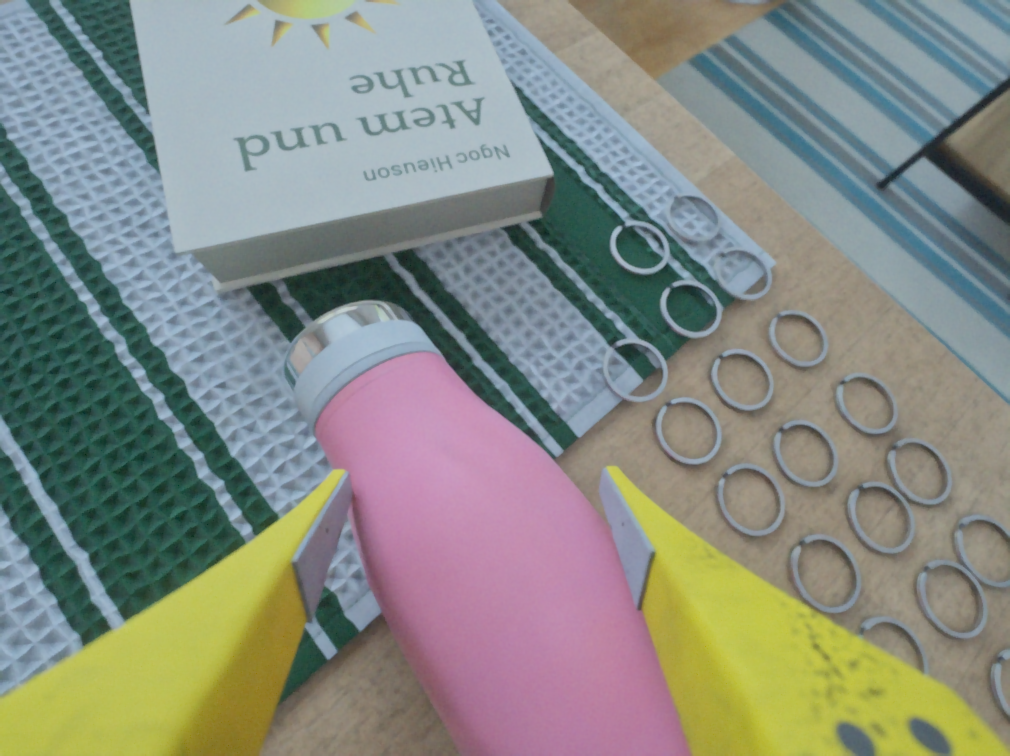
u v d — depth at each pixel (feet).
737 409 0.675
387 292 0.660
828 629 0.231
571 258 0.717
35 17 0.744
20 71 0.707
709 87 4.467
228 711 0.209
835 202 4.171
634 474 0.625
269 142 0.598
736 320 0.726
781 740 0.182
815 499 0.644
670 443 0.646
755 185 0.824
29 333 0.582
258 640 0.238
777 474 0.650
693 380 0.682
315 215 0.571
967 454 0.697
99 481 0.537
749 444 0.660
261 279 0.633
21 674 0.471
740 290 0.735
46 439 0.545
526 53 0.852
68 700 0.187
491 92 0.673
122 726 0.177
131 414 0.565
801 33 4.914
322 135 0.612
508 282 0.689
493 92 0.674
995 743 0.182
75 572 0.505
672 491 0.624
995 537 0.658
